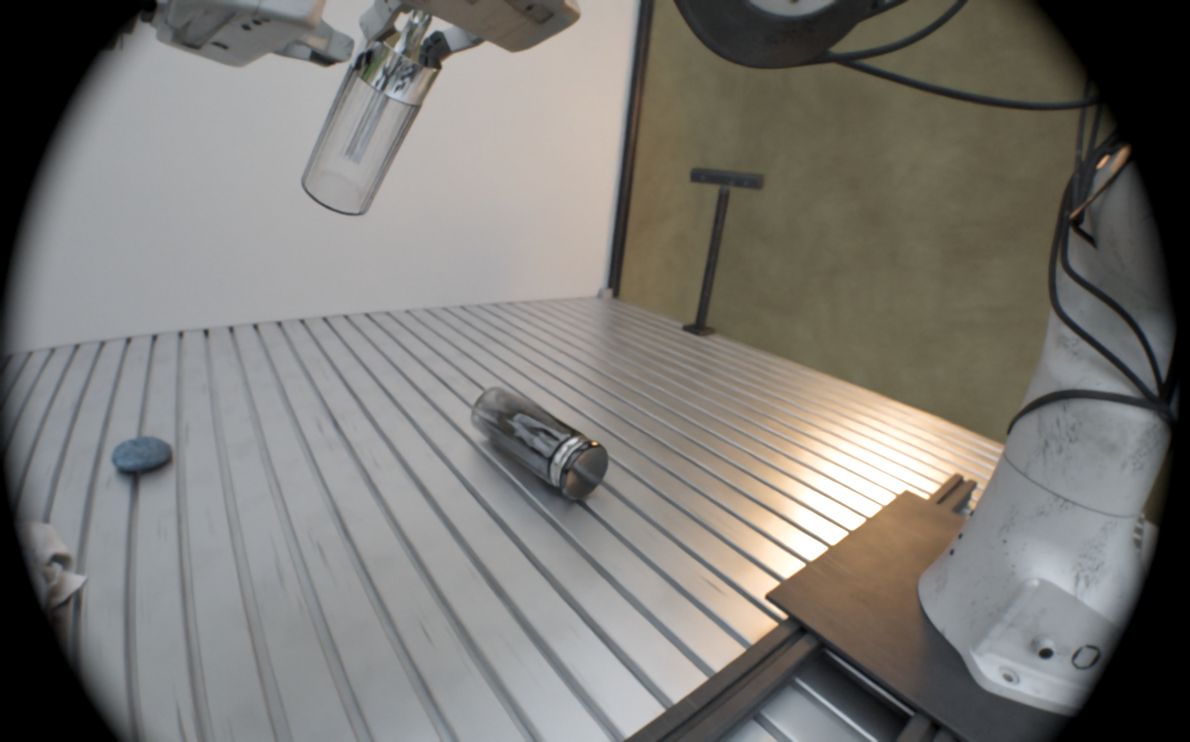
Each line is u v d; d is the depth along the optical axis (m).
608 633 0.396
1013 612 0.316
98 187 0.743
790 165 1.754
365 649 0.355
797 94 1.681
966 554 0.369
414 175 1.081
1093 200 0.267
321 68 0.896
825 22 0.218
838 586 0.414
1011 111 1.203
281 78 0.862
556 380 0.872
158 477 0.501
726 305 2.071
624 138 1.373
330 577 0.414
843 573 0.430
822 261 1.726
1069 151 1.112
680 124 1.706
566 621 0.402
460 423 0.693
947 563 0.389
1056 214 1.172
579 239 1.407
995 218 1.294
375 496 0.544
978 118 1.274
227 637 0.343
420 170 1.085
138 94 0.730
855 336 1.678
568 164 1.301
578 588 0.437
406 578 0.425
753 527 0.549
